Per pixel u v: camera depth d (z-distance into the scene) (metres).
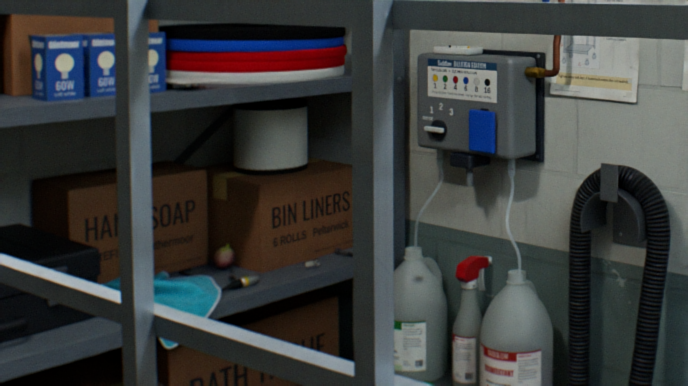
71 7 0.160
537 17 0.111
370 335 0.121
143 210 0.149
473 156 2.131
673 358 1.964
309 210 2.257
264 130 2.241
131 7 0.146
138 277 0.148
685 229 1.939
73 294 0.163
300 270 2.175
